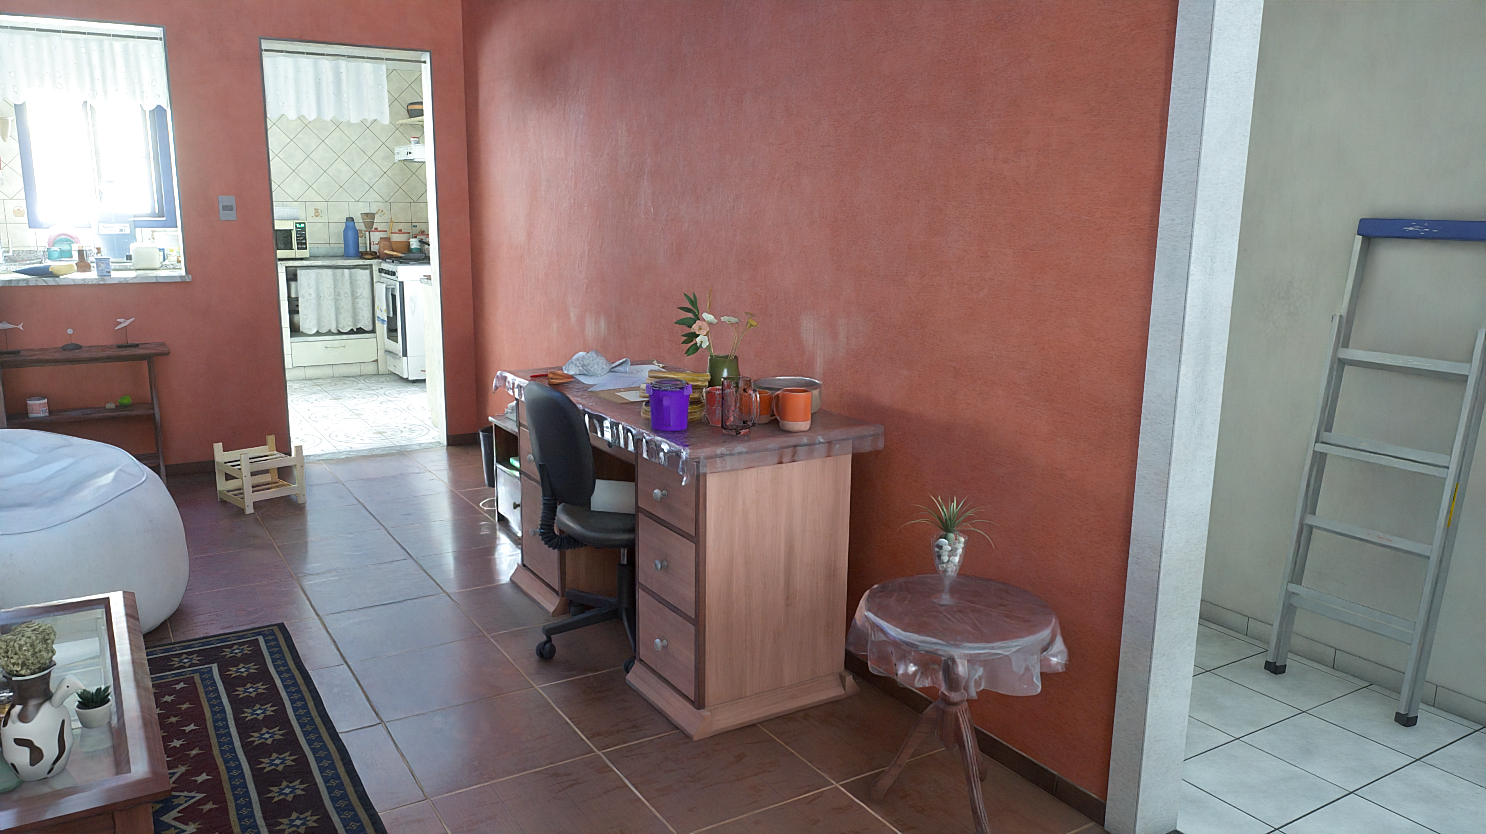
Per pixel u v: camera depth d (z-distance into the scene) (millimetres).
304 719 2891
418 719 2917
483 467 5585
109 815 1768
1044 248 2445
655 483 2939
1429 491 3026
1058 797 2562
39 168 9679
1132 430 2288
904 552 2975
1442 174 2919
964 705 2462
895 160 2849
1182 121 2105
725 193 3592
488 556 4227
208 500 4932
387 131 8609
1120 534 2341
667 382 2881
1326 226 3201
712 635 2833
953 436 2762
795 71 3190
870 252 2975
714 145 3622
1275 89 3293
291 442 6079
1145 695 2314
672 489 2856
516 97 5111
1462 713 3001
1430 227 2914
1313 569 3338
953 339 2727
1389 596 3149
